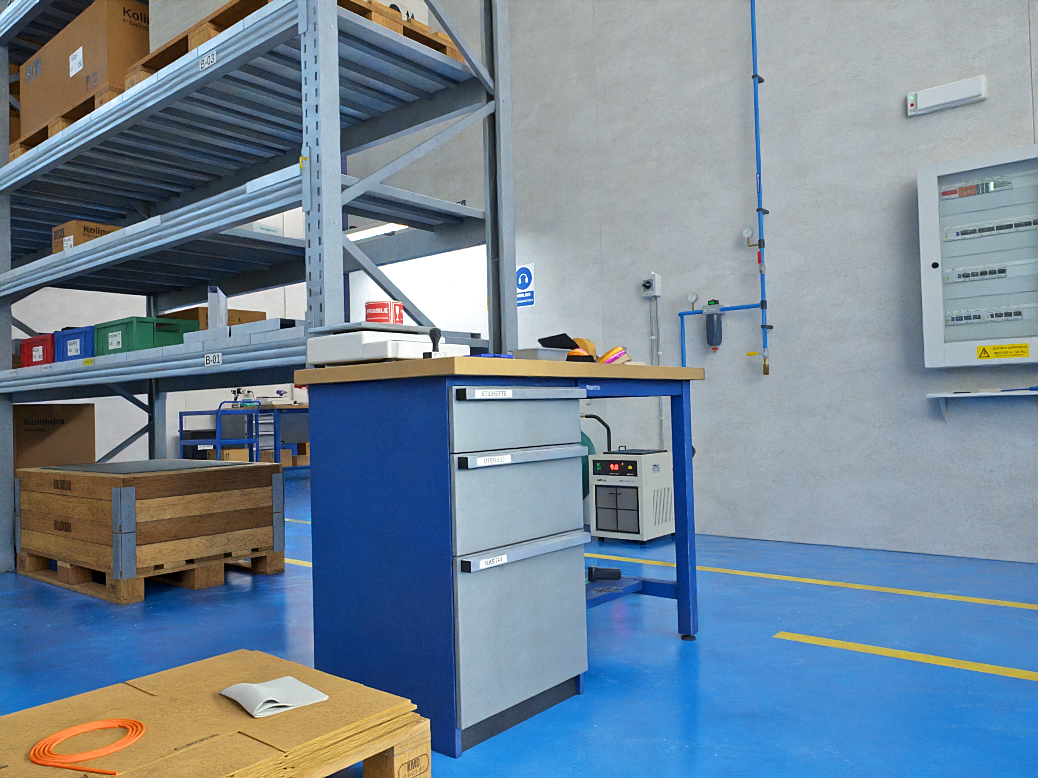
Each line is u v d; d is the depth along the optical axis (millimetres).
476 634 1814
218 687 1703
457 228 3193
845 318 4201
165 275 4233
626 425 5068
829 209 4255
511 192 3051
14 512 4401
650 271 4957
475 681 1806
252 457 9201
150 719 1532
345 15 2588
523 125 5616
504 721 1922
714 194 4681
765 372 4378
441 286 6140
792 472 4382
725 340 4636
